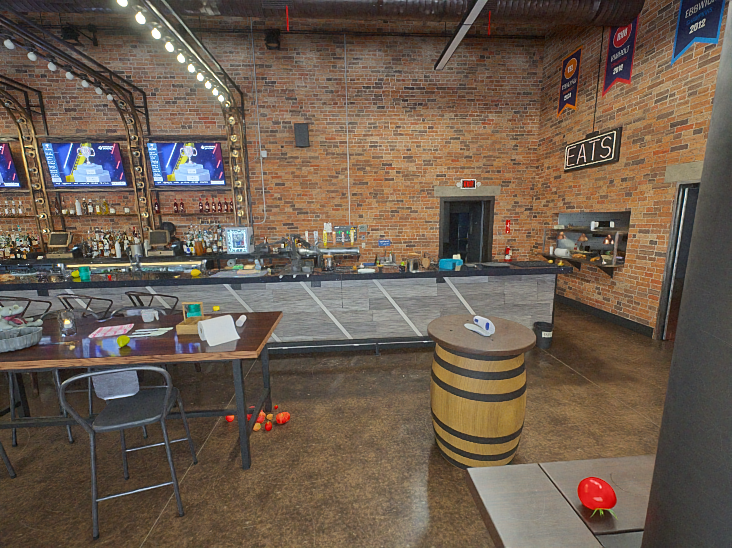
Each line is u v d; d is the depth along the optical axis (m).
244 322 2.550
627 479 0.788
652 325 4.412
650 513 0.567
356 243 6.974
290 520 1.843
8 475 2.209
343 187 6.749
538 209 6.913
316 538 1.737
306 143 6.300
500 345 1.961
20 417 2.724
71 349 2.067
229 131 6.400
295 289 3.994
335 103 6.453
